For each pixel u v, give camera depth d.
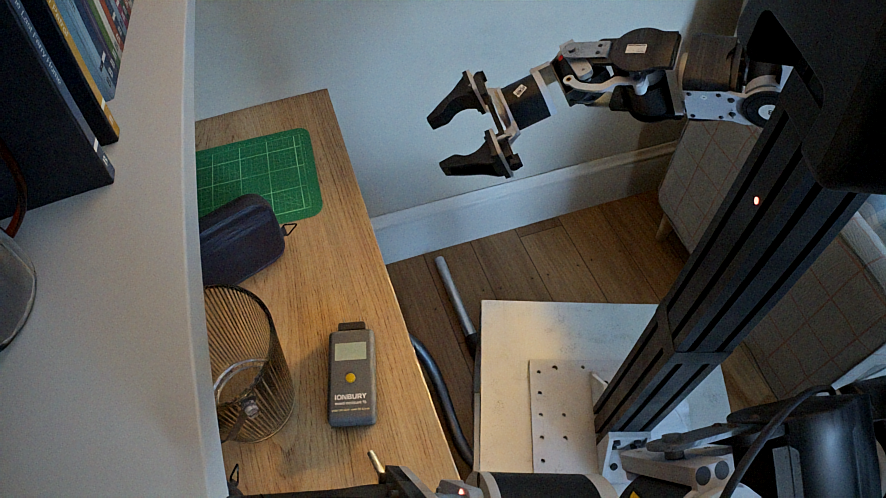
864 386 0.256
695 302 0.453
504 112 0.618
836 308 0.894
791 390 1.056
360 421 0.617
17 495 0.206
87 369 0.248
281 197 0.848
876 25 0.191
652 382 0.552
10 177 0.287
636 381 0.599
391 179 1.294
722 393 0.807
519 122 0.616
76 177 0.309
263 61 0.930
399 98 1.110
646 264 1.534
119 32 0.420
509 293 1.472
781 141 0.320
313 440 0.620
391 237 1.438
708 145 1.178
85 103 0.317
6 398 0.234
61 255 0.291
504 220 1.559
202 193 0.853
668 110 0.579
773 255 0.361
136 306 0.271
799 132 0.297
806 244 0.349
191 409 0.238
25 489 0.208
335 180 0.874
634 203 1.675
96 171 0.312
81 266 0.286
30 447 0.220
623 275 1.510
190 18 0.475
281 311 0.725
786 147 0.314
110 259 0.289
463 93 0.663
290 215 0.826
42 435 0.225
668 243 1.581
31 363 0.247
